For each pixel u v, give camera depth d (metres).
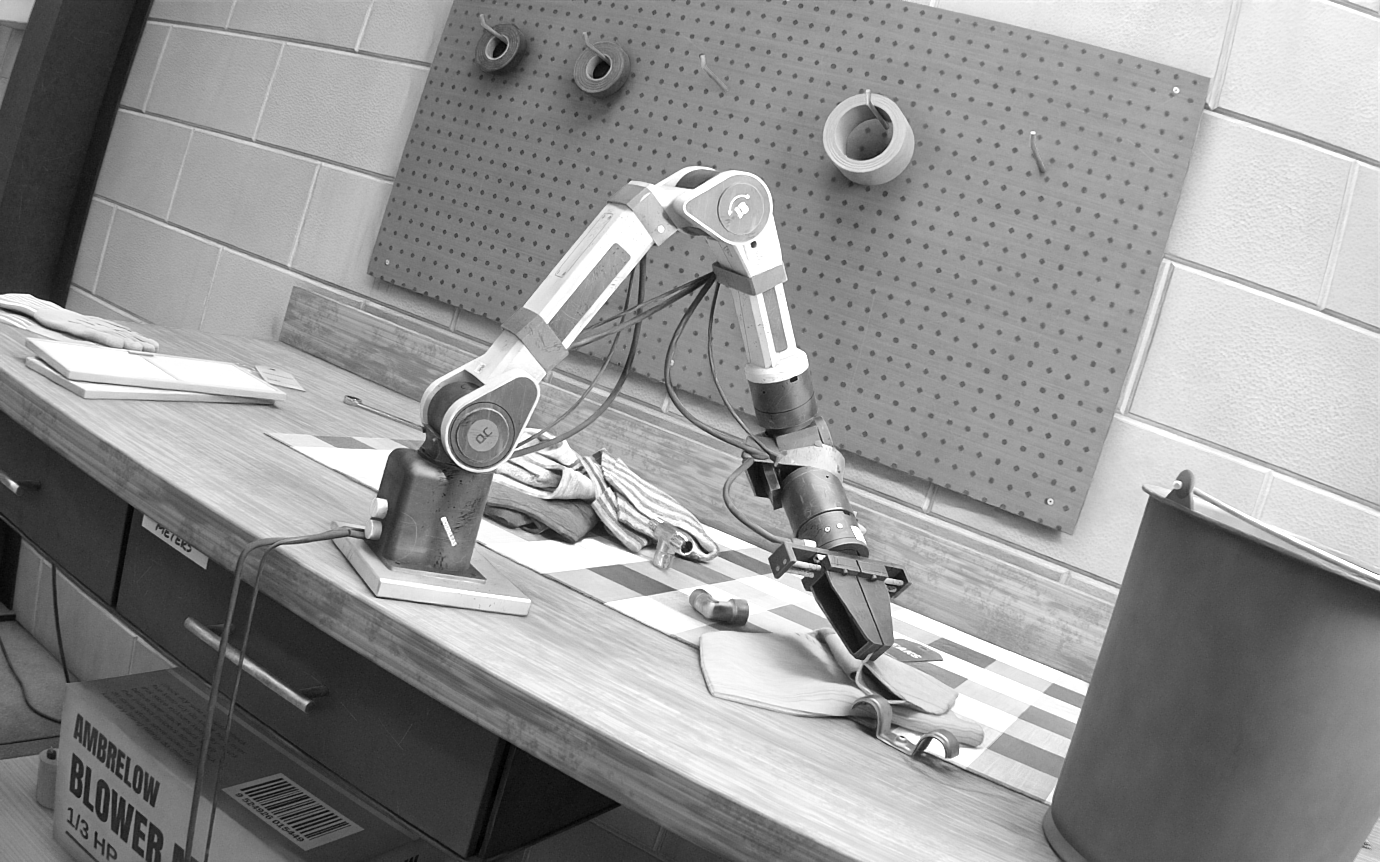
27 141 2.227
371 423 1.581
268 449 1.253
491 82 1.845
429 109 1.900
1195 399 1.392
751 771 0.815
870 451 1.554
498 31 1.811
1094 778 0.790
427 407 1.006
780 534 1.591
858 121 1.540
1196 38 1.389
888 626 1.022
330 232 2.024
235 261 2.136
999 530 1.500
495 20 1.847
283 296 2.072
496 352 0.987
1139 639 0.779
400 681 0.947
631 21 1.733
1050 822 0.844
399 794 0.947
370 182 1.986
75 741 1.427
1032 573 1.446
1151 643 0.765
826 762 0.877
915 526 1.550
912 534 1.510
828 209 1.587
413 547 0.963
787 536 1.586
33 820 1.482
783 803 0.775
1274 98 1.343
